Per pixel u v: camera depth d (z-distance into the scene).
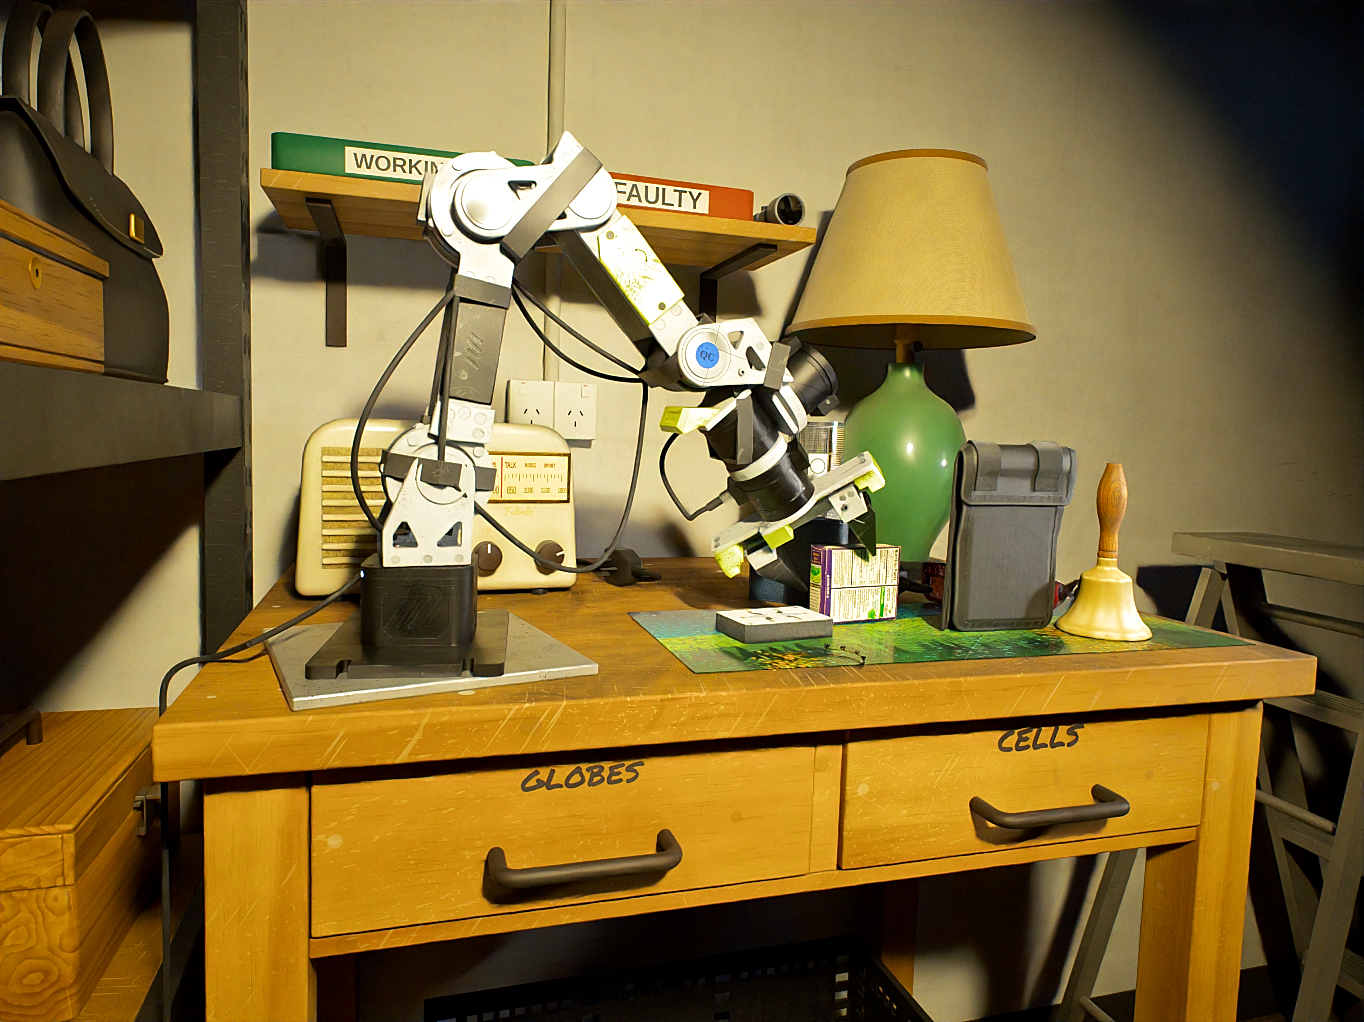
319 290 1.094
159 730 0.505
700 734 0.603
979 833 0.714
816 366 0.746
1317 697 1.304
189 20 1.028
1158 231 1.453
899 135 1.303
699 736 0.602
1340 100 1.540
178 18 1.025
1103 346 1.442
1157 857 0.830
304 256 1.085
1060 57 1.370
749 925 1.348
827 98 1.265
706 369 0.692
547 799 0.606
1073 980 1.306
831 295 1.059
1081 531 1.463
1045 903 1.511
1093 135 1.400
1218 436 1.529
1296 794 1.432
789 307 1.277
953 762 0.701
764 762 0.652
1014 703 0.676
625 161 1.189
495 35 1.127
